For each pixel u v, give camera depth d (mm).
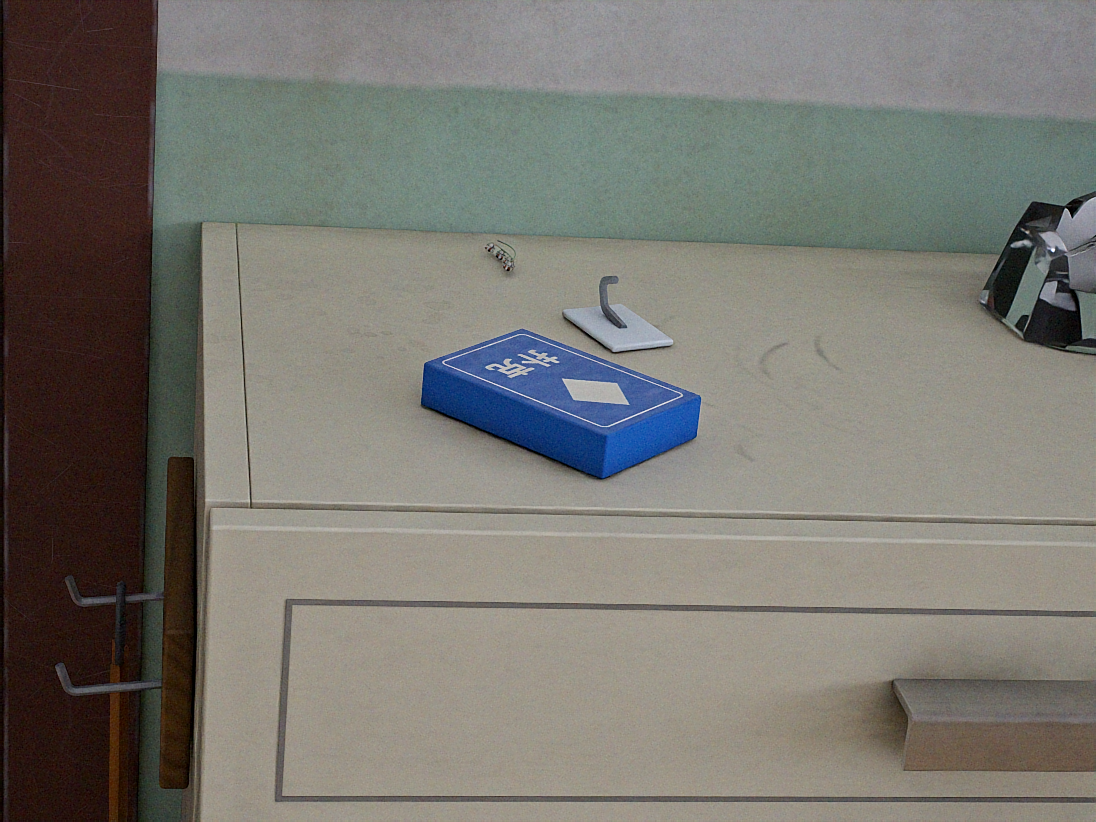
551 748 844
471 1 1055
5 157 1043
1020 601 846
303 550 798
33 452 1100
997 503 863
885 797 872
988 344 1020
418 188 1087
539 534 808
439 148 1080
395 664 821
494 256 1068
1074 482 887
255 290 999
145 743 1185
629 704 841
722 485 855
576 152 1090
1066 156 1126
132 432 1103
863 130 1106
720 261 1091
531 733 840
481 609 817
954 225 1132
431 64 1064
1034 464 900
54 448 1101
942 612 843
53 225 1058
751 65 1085
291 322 968
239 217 1080
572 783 851
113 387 1093
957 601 843
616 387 883
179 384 1109
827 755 862
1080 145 1125
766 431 906
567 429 851
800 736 857
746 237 1120
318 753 831
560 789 851
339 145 1073
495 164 1087
